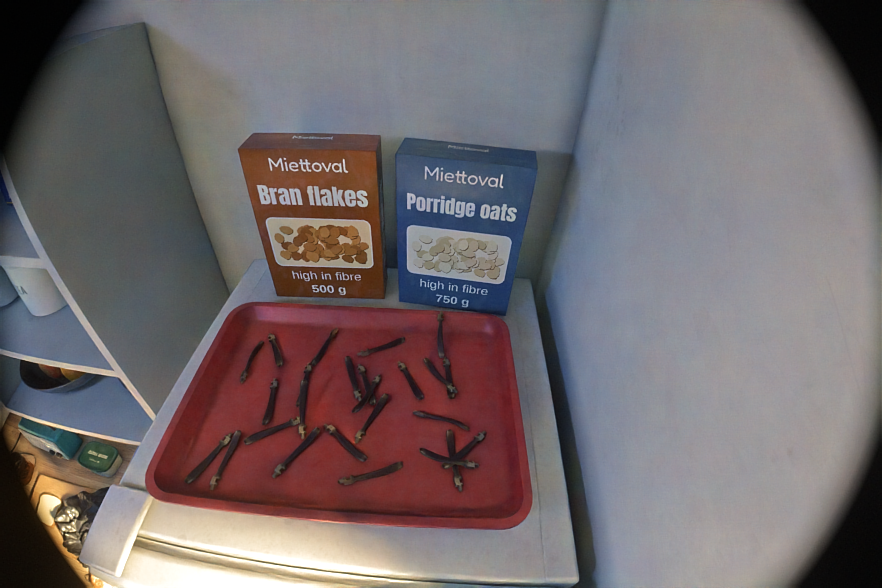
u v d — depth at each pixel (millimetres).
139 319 622
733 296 258
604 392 464
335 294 698
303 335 629
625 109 452
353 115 641
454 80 599
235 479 451
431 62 584
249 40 568
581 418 530
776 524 194
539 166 682
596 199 536
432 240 610
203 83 611
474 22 545
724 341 264
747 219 247
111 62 496
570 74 583
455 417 534
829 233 181
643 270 392
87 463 1166
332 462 478
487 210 564
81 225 489
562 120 629
